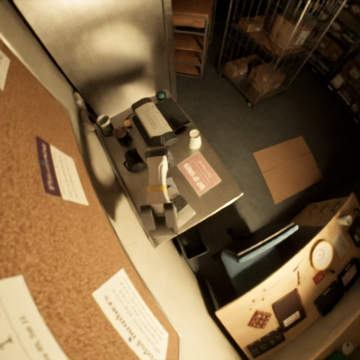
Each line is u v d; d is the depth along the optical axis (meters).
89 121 0.741
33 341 0.079
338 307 0.729
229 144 1.907
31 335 0.082
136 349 0.190
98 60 0.717
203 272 1.572
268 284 0.883
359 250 0.881
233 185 0.898
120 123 1.010
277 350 0.734
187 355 0.318
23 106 0.258
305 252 0.920
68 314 0.141
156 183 0.482
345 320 0.593
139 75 0.969
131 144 0.971
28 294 0.111
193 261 1.604
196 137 0.857
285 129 1.953
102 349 0.141
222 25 2.597
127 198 0.833
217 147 1.899
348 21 1.231
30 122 0.271
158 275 0.586
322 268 0.841
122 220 0.594
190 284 1.025
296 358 0.587
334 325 0.624
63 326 0.122
